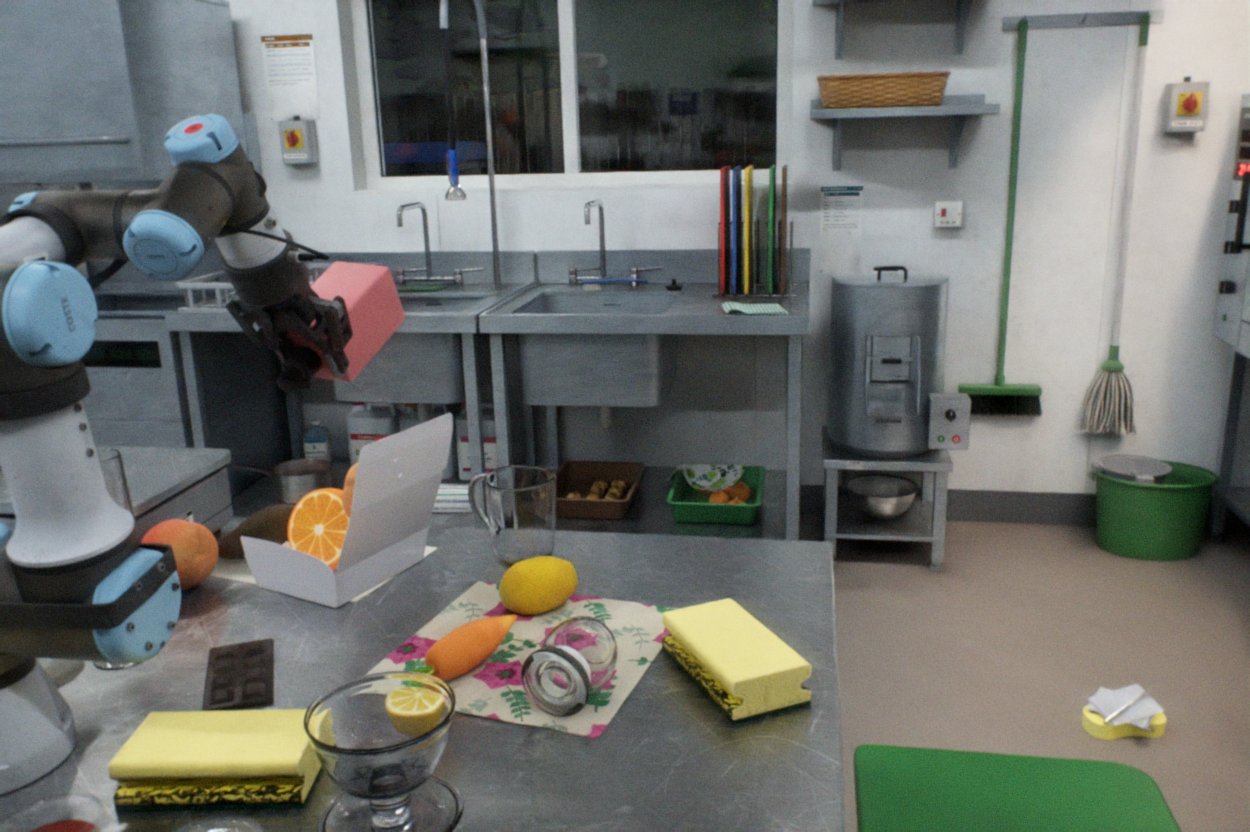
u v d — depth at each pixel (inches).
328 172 151.94
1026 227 137.32
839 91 126.84
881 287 125.16
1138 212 134.49
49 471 30.06
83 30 122.52
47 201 35.81
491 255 150.20
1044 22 130.42
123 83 123.37
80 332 29.62
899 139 137.21
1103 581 128.34
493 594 46.87
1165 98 129.74
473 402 127.51
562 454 157.07
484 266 150.81
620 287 144.30
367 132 154.22
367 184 156.30
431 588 47.74
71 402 29.83
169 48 130.69
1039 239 137.42
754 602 45.42
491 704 37.77
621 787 32.94
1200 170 131.96
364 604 46.31
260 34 148.38
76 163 127.08
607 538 52.97
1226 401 135.14
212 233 36.68
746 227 130.07
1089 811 48.24
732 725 36.16
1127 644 112.94
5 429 29.41
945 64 133.90
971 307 141.18
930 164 137.35
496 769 34.05
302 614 45.51
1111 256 136.43
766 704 36.55
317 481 142.35
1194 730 96.89
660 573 48.64
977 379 143.53
